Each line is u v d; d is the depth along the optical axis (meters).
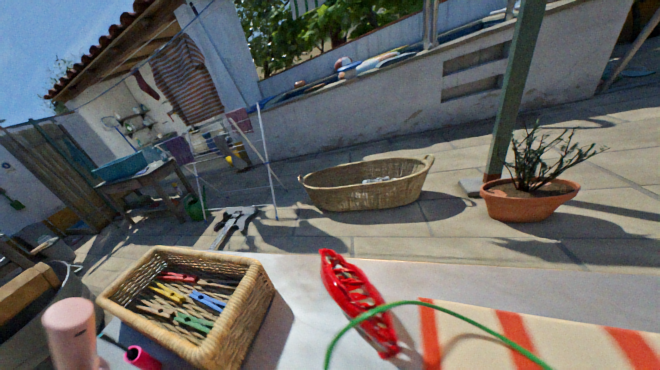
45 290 0.645
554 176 0.835
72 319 0.165
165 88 1.748
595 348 0.148
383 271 0.253
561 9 1.353
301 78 3.357
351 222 1.350
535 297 0.183
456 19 2.414
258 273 0.248
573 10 1.347
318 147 2.536
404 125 2.074
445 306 0.199
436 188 1.332
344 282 0.207
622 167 1.004
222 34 2.801
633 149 1.067
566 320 0.164
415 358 0.178
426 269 0.237
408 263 0.250
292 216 1.641
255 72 3.628
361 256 1.110
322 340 0.214
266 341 0.233
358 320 0.175
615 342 0.147
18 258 1.084
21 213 3.058
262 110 2.489
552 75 1.543
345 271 0.214
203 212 2.047
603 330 0.153
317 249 1.260
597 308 0.165
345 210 1.452
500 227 0.972
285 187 2.101
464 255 0.924
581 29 1.380
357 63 1.917
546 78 1.562
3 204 2.916
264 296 0.263
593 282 0.178
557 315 0.169
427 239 1.055
